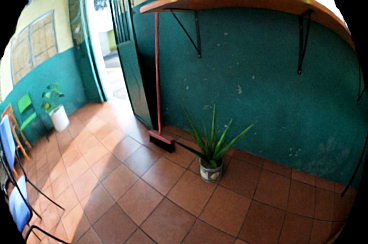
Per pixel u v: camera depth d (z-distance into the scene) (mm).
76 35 1874
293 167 810
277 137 818
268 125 830
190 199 818
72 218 695
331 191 510
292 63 562
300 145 716
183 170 1005
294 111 669
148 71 1295
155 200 837
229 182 867
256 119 871
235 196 780
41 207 690
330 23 192
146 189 909
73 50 1933
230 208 726
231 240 575
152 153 1181
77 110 2275
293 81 603
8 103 894
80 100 2340
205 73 954
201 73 973
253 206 698
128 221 725
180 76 1100
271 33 564
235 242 560
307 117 618
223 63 837
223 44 773
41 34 1812
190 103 1173
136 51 1007
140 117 1566
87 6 1447
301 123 662
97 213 758
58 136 1631
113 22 1140
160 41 1041
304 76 542
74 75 2105
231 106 951
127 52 1152
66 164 1152
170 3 472
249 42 670
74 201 816
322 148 593
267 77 701
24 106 1261
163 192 880
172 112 1365
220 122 1075
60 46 1676
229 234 605
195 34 846
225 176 910
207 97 1042
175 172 1000
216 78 921
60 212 712
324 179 621
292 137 740
